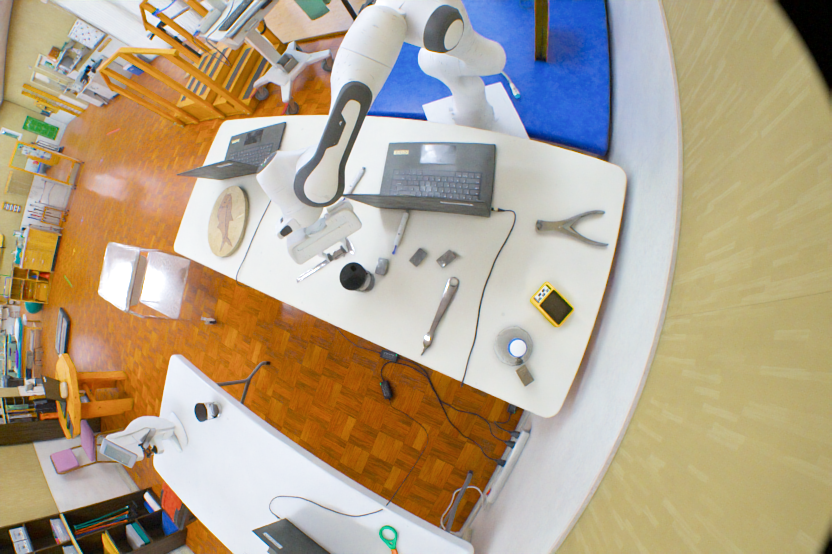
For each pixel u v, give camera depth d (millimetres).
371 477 1661
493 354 780
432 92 1169
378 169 974
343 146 518
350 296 990
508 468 1082
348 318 987
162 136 3188
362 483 1682
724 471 142
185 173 1116
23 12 2118
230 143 1328
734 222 199
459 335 827
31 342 5699
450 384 1510
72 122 7598
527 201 753
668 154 388
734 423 152
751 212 165
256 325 2123
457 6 429
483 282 805
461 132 848
